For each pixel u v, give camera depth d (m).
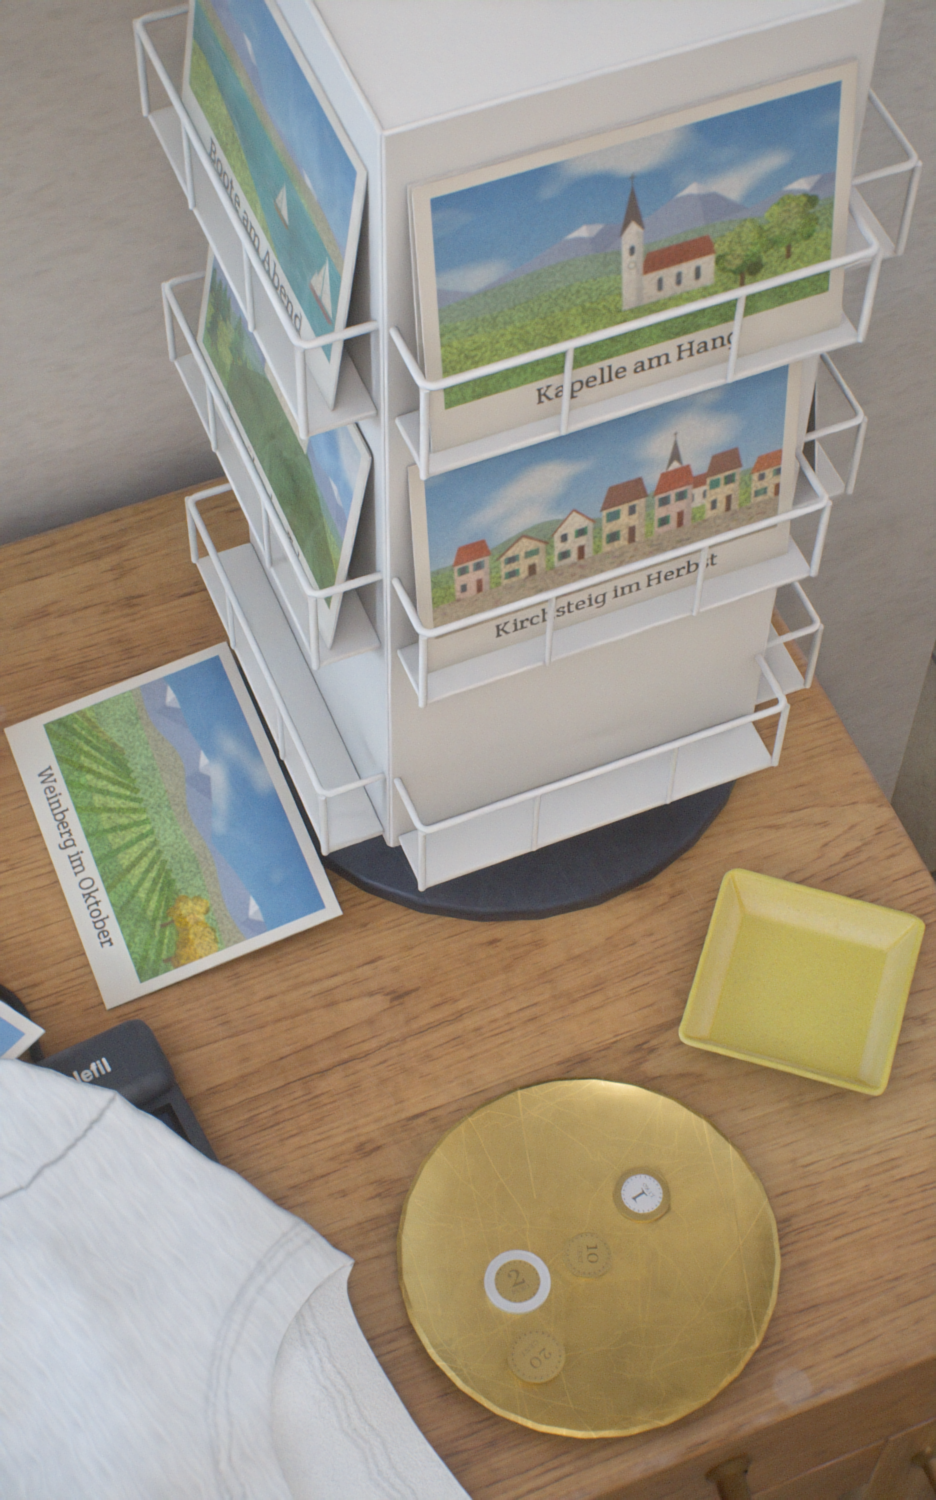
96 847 1.176
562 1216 1.085
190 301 1.214
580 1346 1.056
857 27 0.835
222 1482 1.002
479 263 0.842
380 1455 1.019
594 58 0.812
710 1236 1.082
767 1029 1.133
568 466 0.953
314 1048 1.130
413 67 0.808
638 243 0.862
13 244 1.143
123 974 1.144
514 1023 1.138
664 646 1.084
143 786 1.189
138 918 1.157
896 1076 1.128
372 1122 1.113
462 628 0.993
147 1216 1.044
